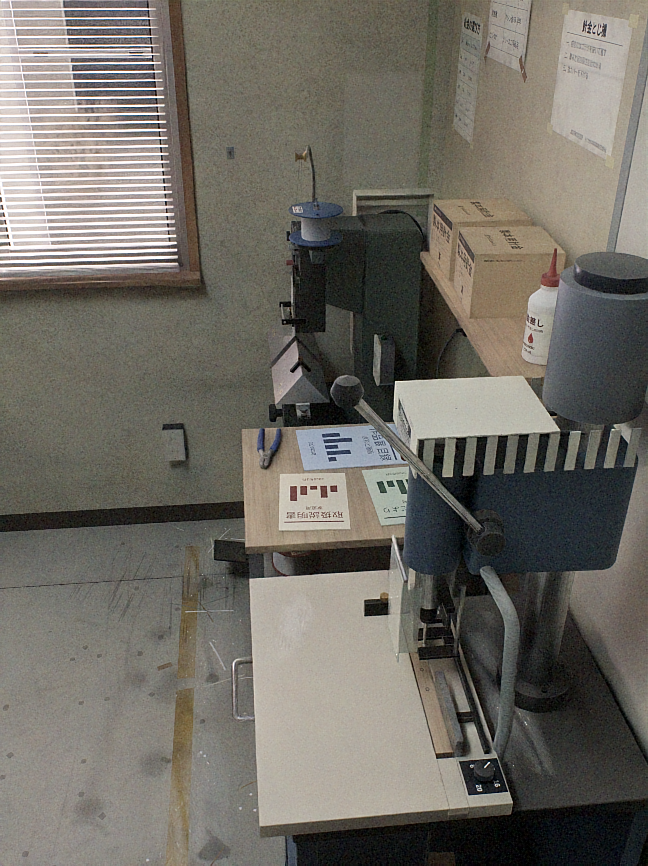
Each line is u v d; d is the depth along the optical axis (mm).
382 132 2436
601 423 1068
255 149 2423
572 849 1546
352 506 1804
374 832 1183
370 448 2004
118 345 2683
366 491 1853
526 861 1767
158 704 2324
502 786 1163
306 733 1239
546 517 1135
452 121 2376
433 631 1339
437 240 1806
